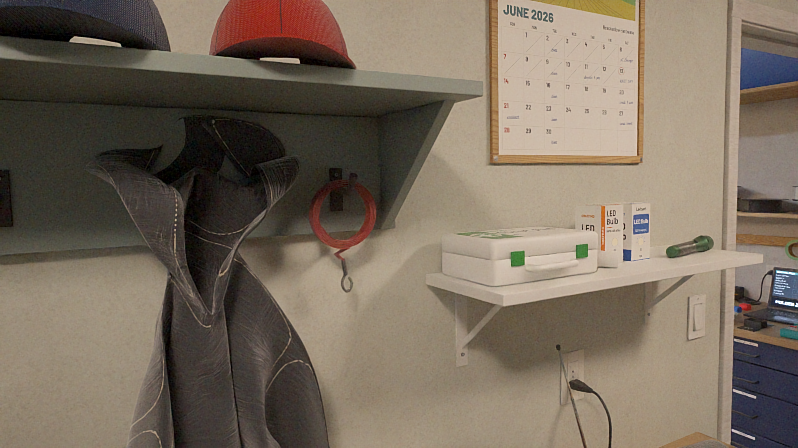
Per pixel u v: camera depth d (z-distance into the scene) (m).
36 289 0.684
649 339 1.309
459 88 0.675
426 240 0.973
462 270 0.900
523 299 0.803
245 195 0.710
